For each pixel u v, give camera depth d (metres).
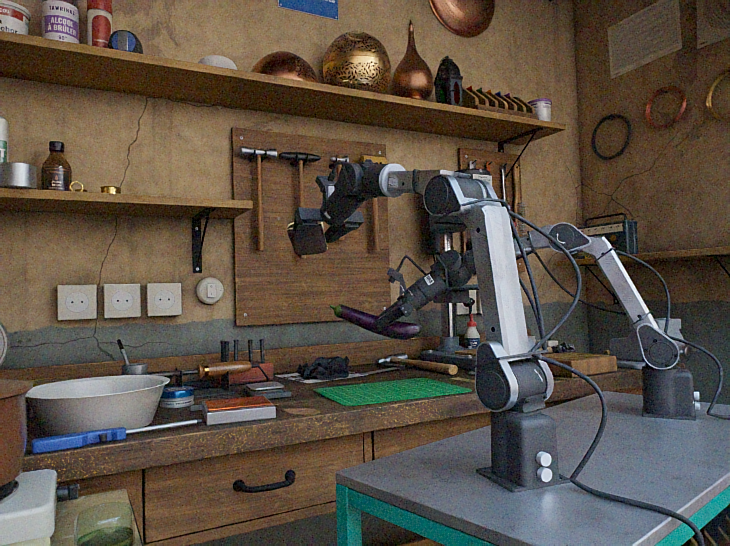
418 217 1.849
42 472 0.741
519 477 0.694
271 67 1.428
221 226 1.537
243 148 1.518
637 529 0.569
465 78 1.974
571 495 0.668
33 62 1.235
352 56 1.535
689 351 1.394
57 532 0.672
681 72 1.859
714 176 1.766
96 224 1.389
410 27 1.736
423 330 1.835
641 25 1.987
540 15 2.169
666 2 1.902
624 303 1.087
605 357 1.389
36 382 1.221
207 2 1.550
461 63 1.969
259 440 0.950
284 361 1.577
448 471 0.771
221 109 1.553
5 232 1.297
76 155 1.375
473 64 1.995
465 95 1.802
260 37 1.619
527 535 0.563
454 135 1.919
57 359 1.334
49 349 1.327
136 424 0.914
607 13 2.113
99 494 0.800
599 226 1.986
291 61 1.441
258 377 1.429
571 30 2.249
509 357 0.723
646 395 1.072
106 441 0.861
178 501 0.926
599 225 1.988
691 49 1.828
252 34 1.607
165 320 1.455
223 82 1.383
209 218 1.522
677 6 1.868
